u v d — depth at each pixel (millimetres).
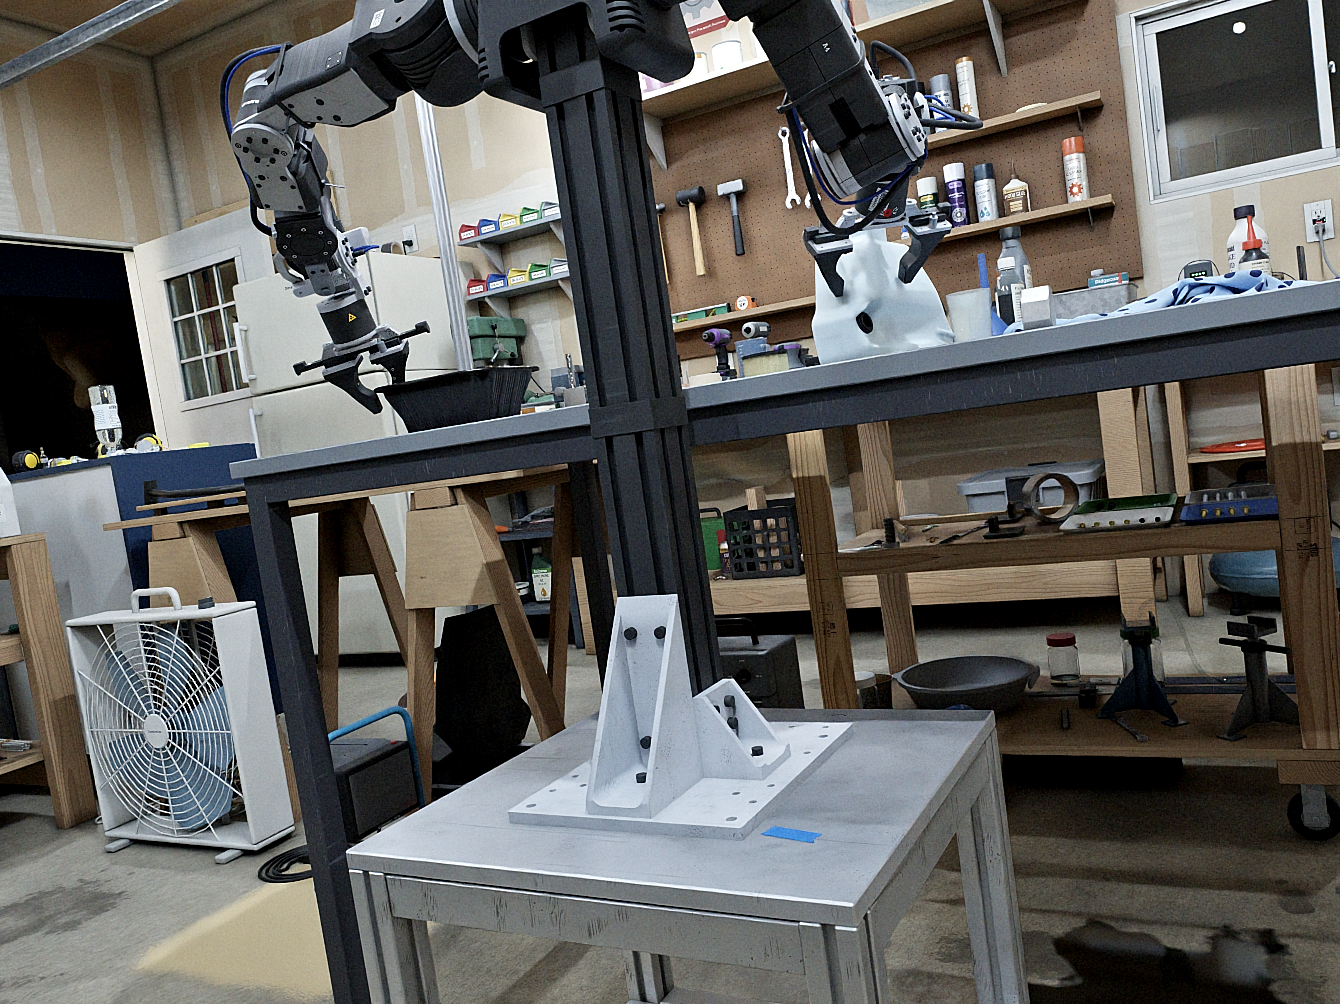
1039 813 1903
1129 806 1877
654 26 842
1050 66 3434
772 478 4104
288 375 4218
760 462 4119
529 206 4455
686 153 4067
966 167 3596
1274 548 1591
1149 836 1748
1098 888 1598
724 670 2062
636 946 745
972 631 3387
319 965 1712
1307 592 1578
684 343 4179
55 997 1738
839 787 859
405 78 989
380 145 4780
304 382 4185
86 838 2565
